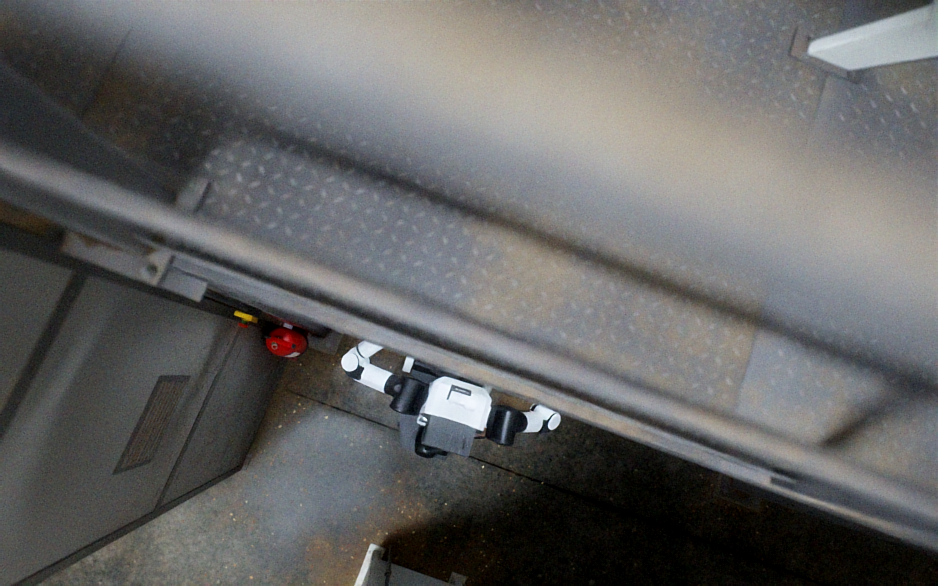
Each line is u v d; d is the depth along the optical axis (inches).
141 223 23.61
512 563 139.65
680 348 49.56
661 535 144.91
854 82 55.73
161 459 82.98
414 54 4.45
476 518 140.41
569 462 145.25
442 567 137.66
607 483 145.49
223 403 101.92
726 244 4.87
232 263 46.36
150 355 66.88
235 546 133.20
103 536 73.51
